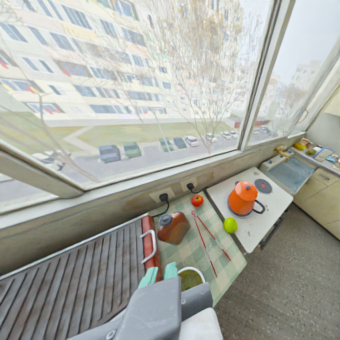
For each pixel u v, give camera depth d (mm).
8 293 206
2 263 247
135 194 354
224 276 332
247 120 536
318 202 1284
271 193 660
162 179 392
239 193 435
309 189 1315
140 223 338
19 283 215
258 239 440
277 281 927
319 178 1179
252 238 439
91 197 295
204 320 67
